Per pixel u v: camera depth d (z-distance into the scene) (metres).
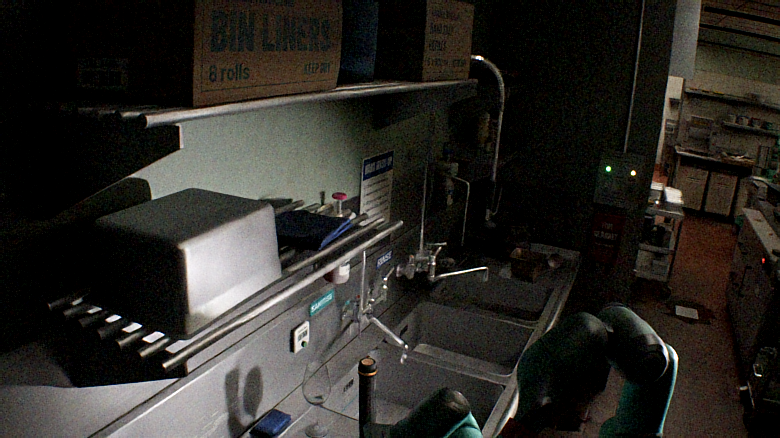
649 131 2.880
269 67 0.864
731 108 7.558
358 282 2.069
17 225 0.839
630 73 2.847
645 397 1.064
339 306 1.963
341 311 1.975
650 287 4.991
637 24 2.763
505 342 2.361
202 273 0.875
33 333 0.897
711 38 9.625
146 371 0.868
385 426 1.074
